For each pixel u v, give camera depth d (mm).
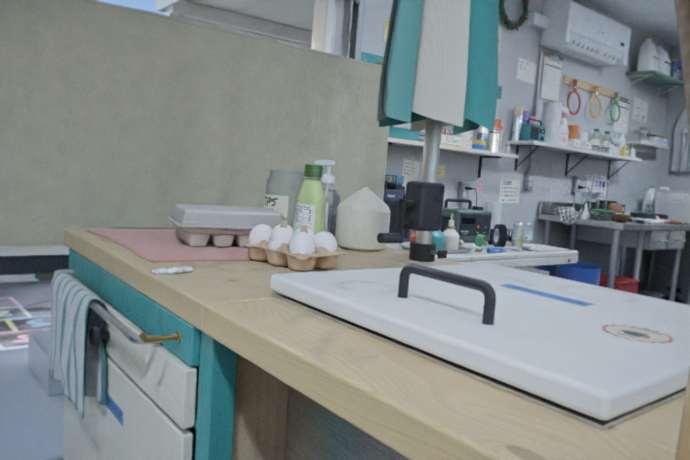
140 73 1538
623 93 4679
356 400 456
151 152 1578
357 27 2862
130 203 1566
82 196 1497
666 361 481
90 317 980
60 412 1881
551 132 3862
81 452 1097
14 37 1342
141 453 828
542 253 3114
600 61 4222
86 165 1493
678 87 4971
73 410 1142
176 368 722
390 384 461
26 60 1363
